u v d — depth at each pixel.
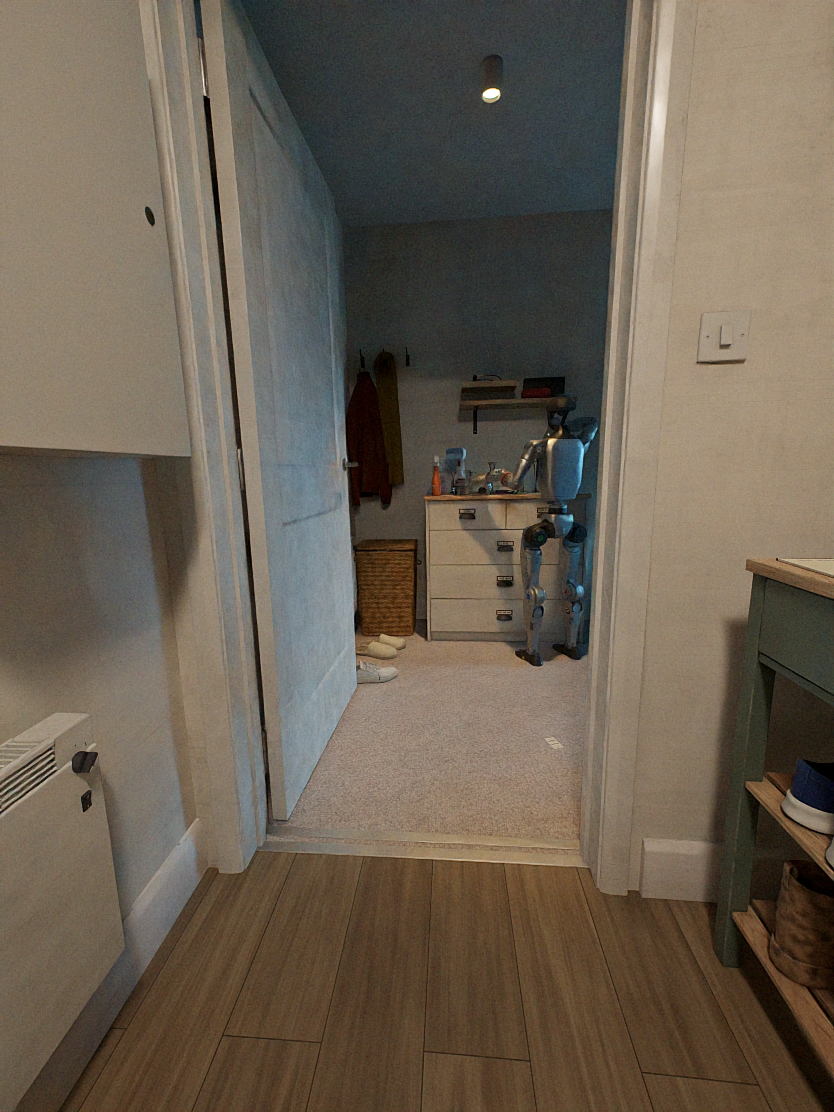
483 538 2.652
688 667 1.023
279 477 1.296
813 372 0.899
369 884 1.162
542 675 2.305
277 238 1.292
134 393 0.720
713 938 1.021
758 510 0.952
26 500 0.728
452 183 2.427
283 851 1.266
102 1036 0.866
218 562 1.073
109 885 0.776
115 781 0.916
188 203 0.966
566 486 2.283
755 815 0.897
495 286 2.821
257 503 1.196
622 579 0.988
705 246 0.875
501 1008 0.895
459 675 2.323
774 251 0.868
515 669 2.380
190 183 0.975
